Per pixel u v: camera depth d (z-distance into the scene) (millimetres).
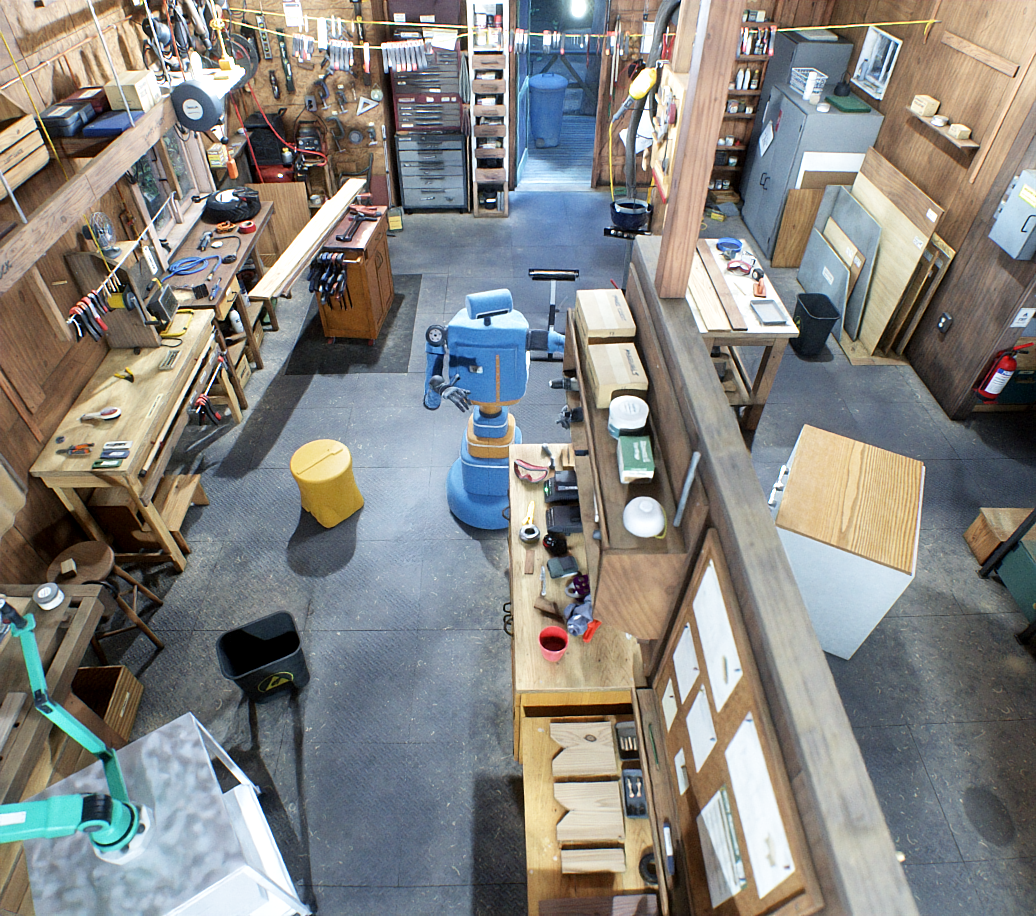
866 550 2836
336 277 4691
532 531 2754
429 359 3211
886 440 4472
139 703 3128
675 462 1859
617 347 2232
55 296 3229
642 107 4212
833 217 5506
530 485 2949
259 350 5180
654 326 2144
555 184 7461
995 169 4100
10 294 2910
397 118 6250
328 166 6215
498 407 3574
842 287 5180
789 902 1100
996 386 4204
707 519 1624
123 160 2823
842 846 988
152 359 3645
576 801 2120
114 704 2906
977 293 4312
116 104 3107
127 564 3715
